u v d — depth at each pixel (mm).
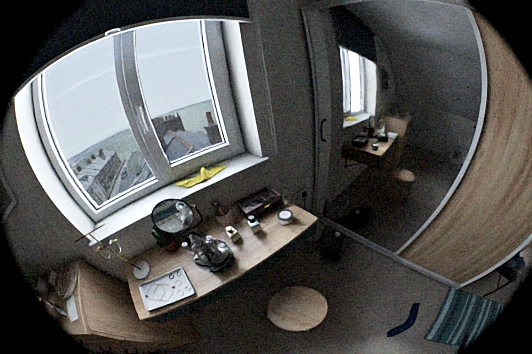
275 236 624
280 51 586
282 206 784
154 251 549
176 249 566
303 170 1124
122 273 453
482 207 316
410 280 719
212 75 577
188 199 606
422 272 719
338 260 1097
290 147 933
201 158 738
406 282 719
